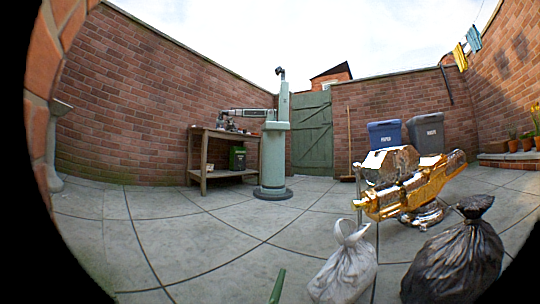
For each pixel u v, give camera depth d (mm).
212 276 278
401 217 668
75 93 417
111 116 787
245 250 516
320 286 213
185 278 211
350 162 2184
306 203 1303
